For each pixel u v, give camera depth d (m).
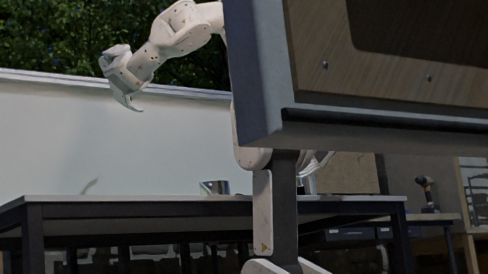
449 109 0.962
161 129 3.652
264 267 2.499
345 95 0.854
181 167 3.669
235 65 0.842
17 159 3.205
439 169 5.091
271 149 2.549
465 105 0.967
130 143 3.535
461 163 5.926
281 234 2.562
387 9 0.924
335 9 0.872
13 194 3.162
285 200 2.584
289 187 2.599
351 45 0.874
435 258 5.637
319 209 3.042
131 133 3.551
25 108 3.277
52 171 3.282
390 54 0.908
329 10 0.866
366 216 3.436
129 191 3.475
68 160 3.337
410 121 0.898
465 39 0.998
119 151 3.492
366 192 5.235
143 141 3.578
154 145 3.608
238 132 0.833
